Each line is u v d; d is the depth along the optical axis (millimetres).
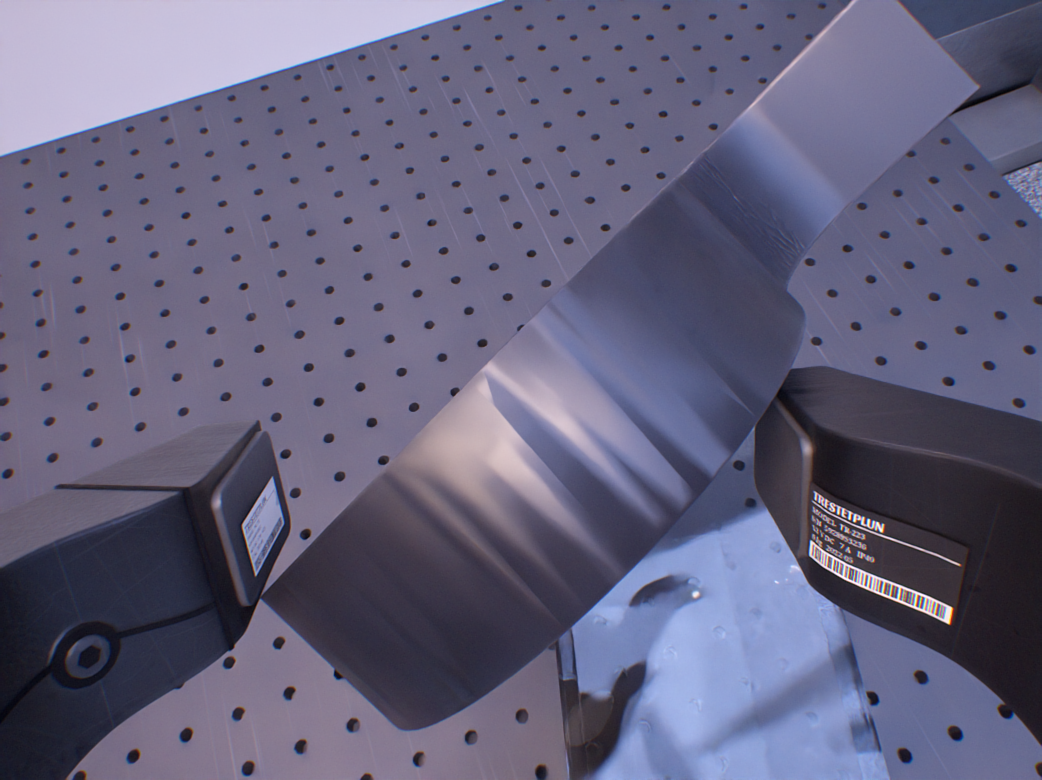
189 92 587
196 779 368
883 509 81
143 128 580
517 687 376
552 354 79
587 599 79
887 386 94
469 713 372
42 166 569
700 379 83
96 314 502
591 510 79
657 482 80
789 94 135
